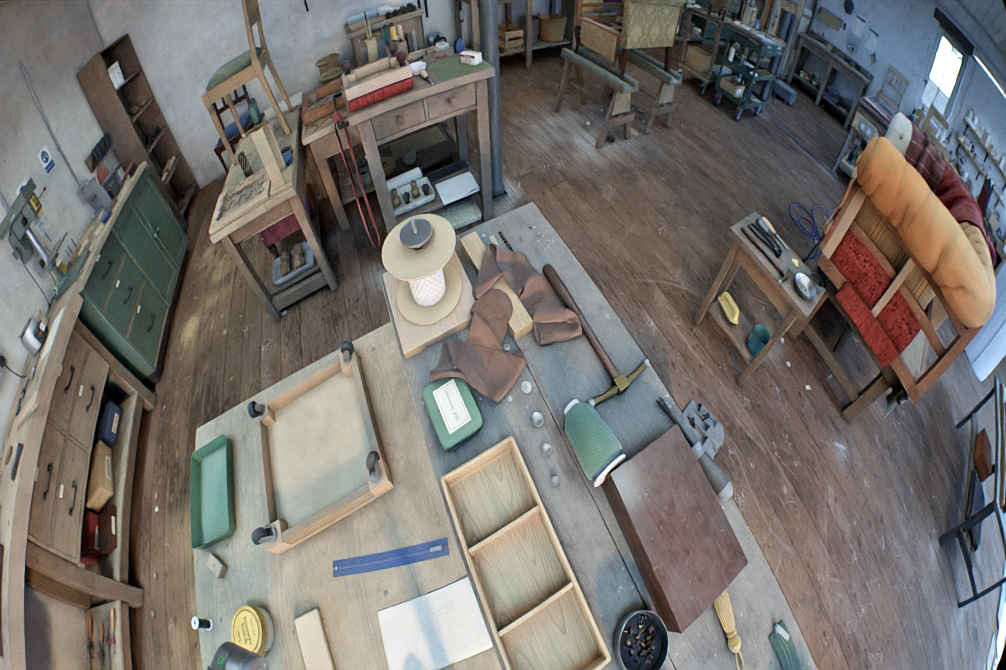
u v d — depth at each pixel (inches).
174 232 85.59
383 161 90.85
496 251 28.75
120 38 61.63
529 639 14.77
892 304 30.91
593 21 90.63
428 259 22.51
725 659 12.55
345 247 85.82
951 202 26.69
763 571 14.46
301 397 34.57
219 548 26.14
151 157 96.93
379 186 65.74
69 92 45.48
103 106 61.01
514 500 18.69
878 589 28.97
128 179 66.06
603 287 71.91
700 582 13.49
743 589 14.27
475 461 18.81
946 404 39.48
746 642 12.68
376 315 72.59
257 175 60.36
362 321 72.04
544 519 17.02
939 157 29.13
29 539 16.53
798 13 84.45
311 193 88.95
